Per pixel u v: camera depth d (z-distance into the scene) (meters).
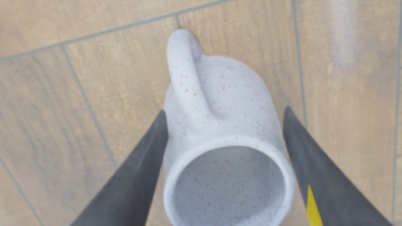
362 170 0.308
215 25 0.233
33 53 0.228
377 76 0.266
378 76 0.266
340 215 0.089
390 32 0.251
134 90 0.248
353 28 0.246
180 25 0.231
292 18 0.238
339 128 0.285
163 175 0.285
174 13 0.227
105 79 0.242
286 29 0.241
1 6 0.212
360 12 0.241
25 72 0.233
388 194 0.326
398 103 0.280
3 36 0.220
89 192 0.284
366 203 0.092
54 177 0.274
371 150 0.299
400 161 0.309
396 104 0.280
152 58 0.239
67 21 0.221
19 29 0.220
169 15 0.227
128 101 0.251
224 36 0.238
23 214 0.286
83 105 0.249
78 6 0.218
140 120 0.260
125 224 0.092
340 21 0.243
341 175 0.104
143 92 0.249
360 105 0.277
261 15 0.234
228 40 0.239
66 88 0.241
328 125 0.282
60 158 0.266
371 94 0.273
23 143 0.257
